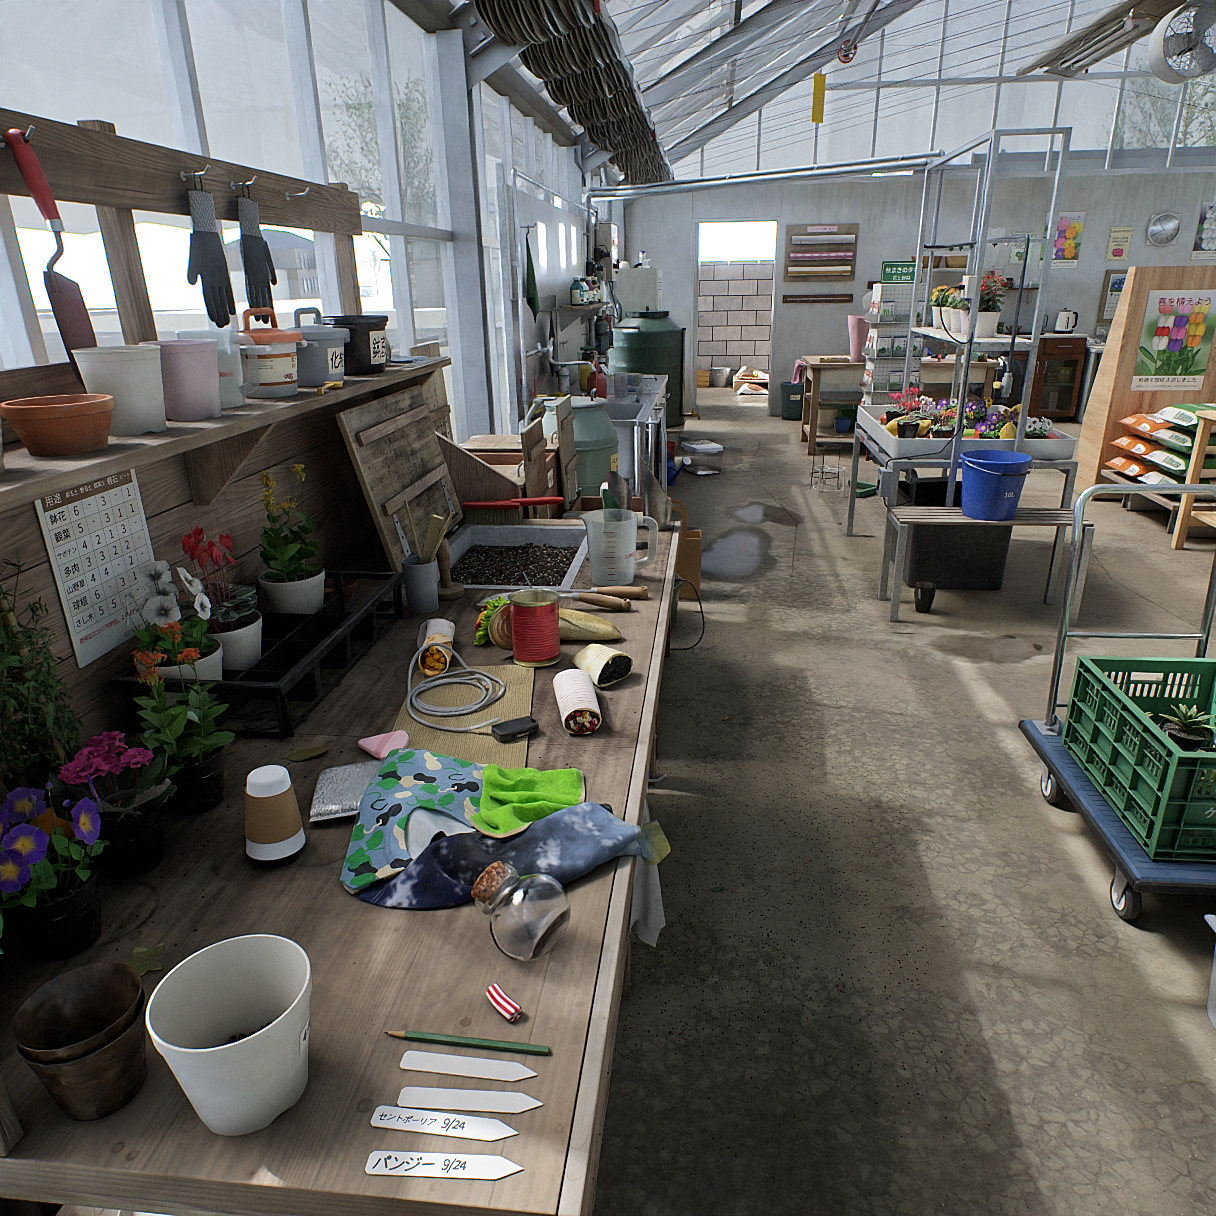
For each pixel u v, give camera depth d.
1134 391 5.429
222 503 1.579
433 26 3.130
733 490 6.159
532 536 2.333
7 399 1.097
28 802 0.869
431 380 2.780
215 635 1.356
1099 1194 1.417
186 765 1.085
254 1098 0.661
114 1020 0.736
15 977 0.834
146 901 0.935
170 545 1.430
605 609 1.742
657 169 7.391
